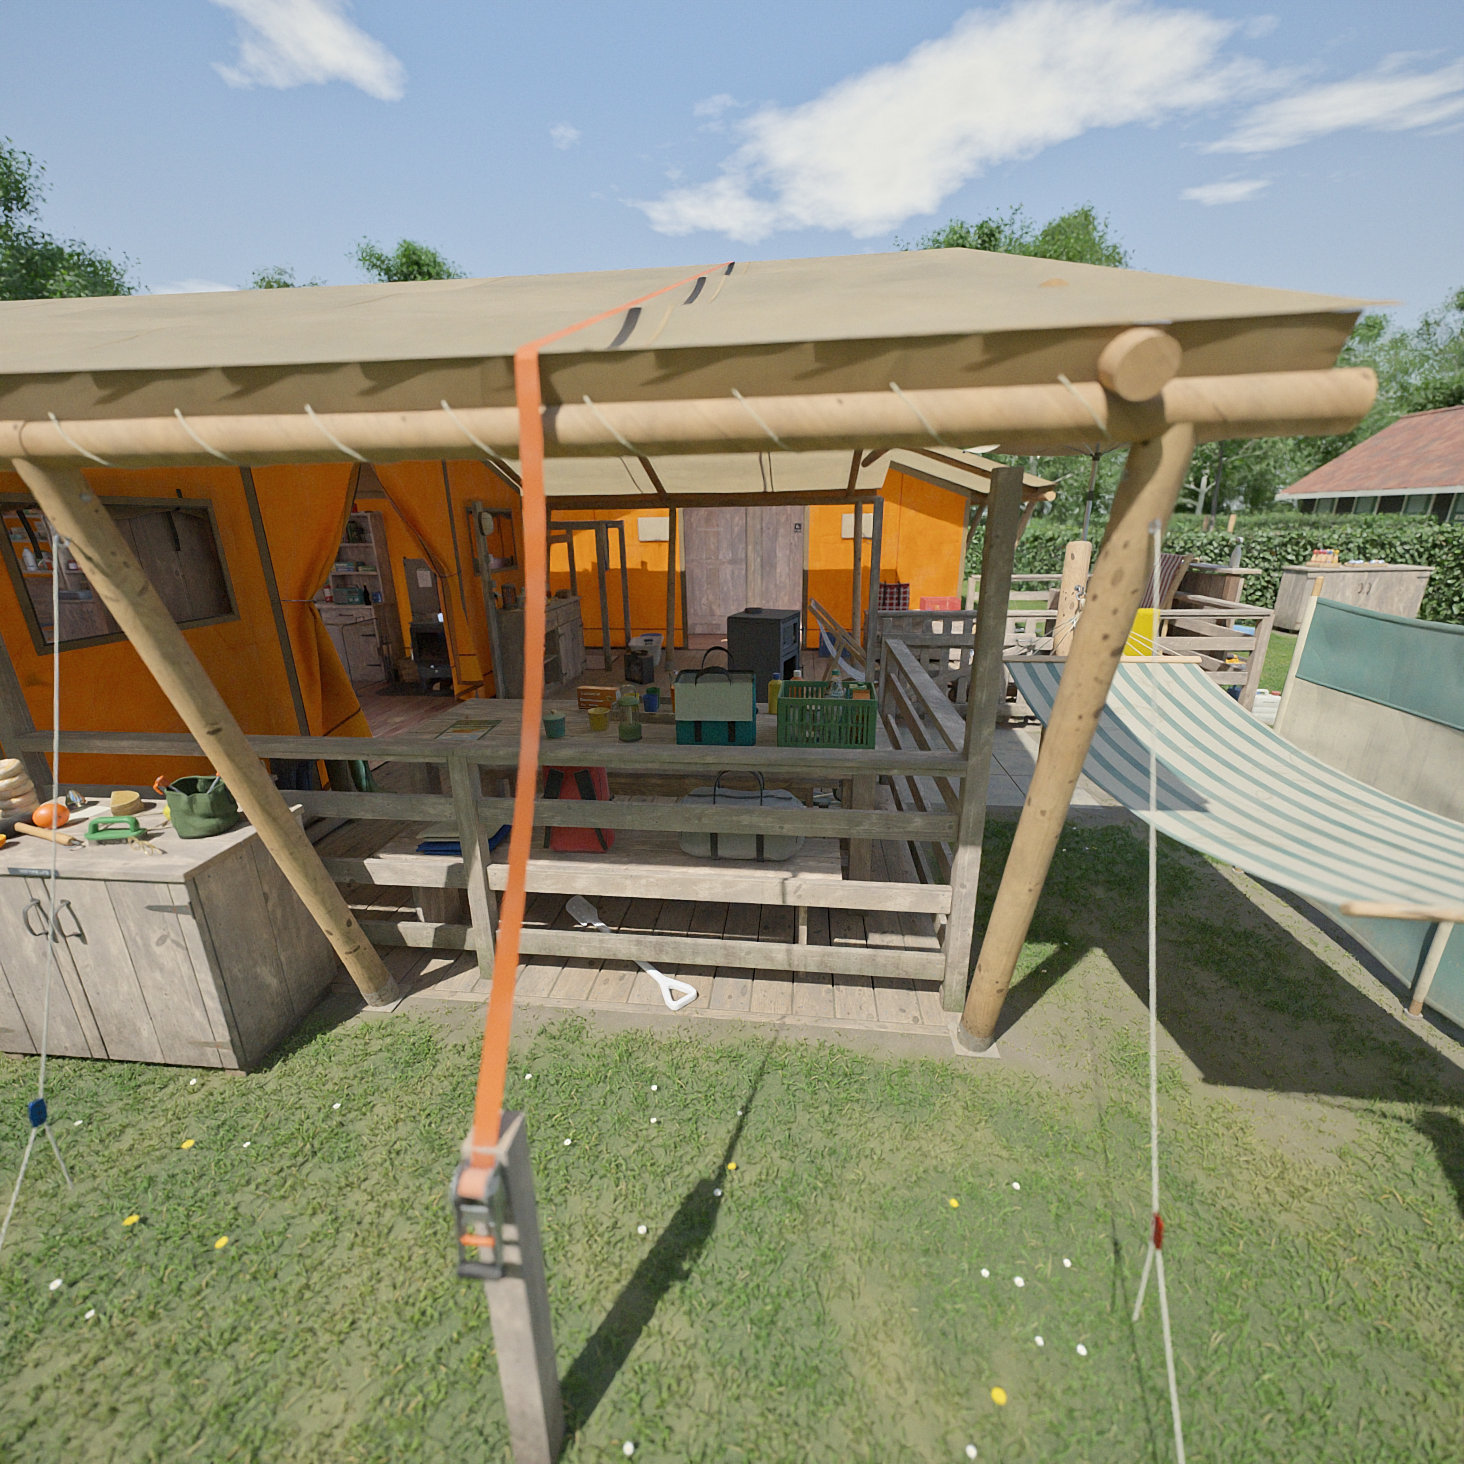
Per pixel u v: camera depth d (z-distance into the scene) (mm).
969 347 1014
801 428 1081
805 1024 2234
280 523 3765
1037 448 6142
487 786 3533
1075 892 2972
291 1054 2152
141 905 1874
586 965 2556
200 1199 1707
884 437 1079
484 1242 966
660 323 1633
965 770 2019
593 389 1110
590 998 2381
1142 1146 1796
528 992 2418
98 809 2226
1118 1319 1414
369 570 7049
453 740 2272
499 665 6143
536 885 2357
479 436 1147
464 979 2493
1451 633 2183
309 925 2296
